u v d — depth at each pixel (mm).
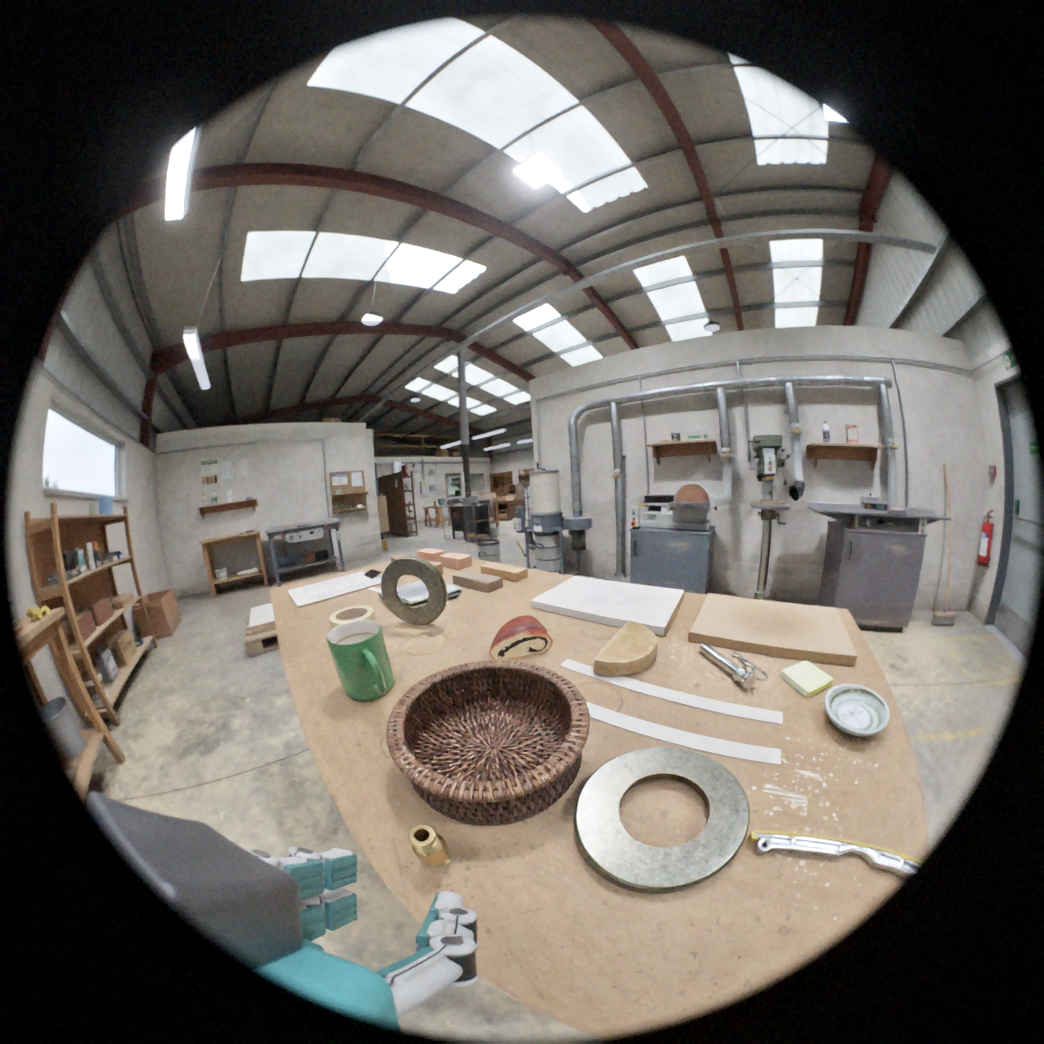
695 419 2453
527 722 295
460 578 835
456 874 119
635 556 2588
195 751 608
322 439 4522
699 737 235
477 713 313
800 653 304
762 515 1959
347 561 5096
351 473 5053
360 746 249
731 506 2367
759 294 3420
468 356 7489
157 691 825
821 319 3179
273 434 3842
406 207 1999
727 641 390
